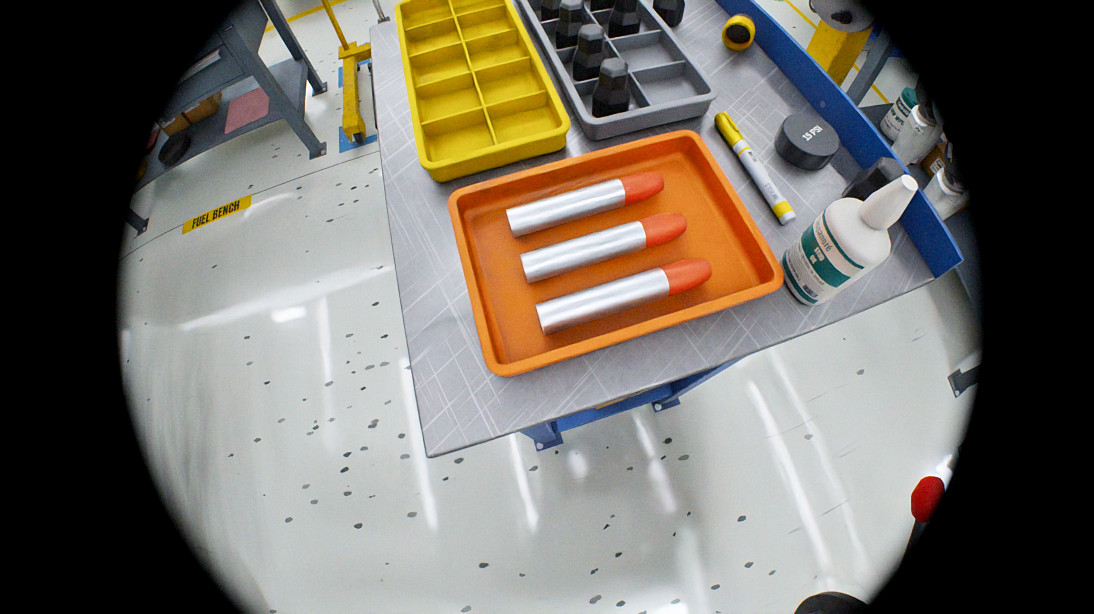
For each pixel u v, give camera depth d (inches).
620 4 16.07
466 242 12.66
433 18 19.38
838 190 13.99
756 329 12.05
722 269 12.71
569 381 11.74
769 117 15.59
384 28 19.69
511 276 13.01
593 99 14.91
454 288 13.16
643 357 11.91
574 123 15.84
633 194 13.15
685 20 18.55
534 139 14.04
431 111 16.35
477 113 15.38
